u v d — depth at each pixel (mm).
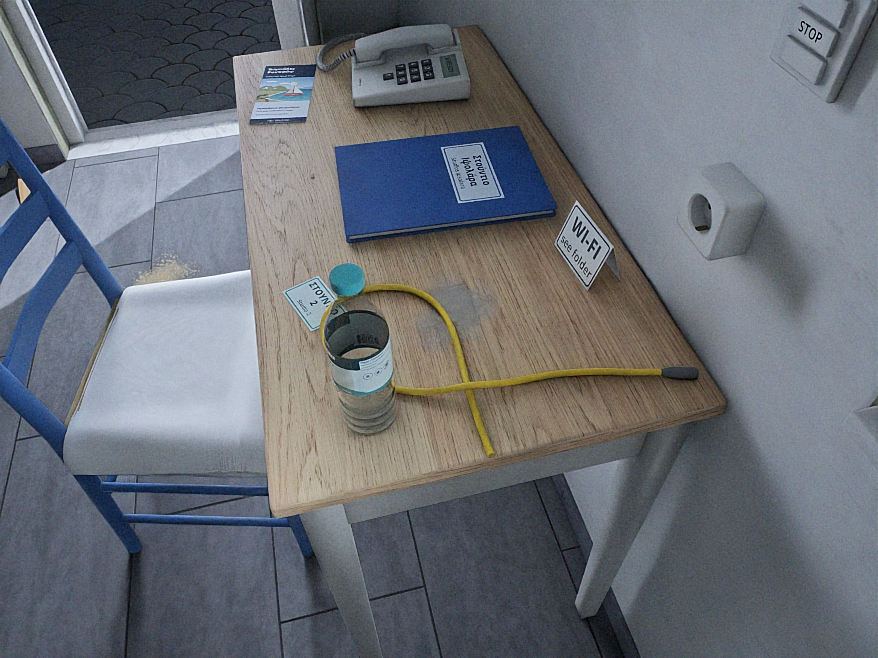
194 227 2169
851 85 506
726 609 859
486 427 730
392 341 816
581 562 1398
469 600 1351
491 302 857
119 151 2477
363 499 770
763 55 593
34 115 2304
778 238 621
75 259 1209
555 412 741
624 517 973
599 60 907
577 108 1009
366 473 695
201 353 1214
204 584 1384
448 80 1160
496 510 1481
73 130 2480
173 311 1287
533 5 1101
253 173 1060
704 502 861
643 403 747
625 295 860
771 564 738
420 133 1127
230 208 2232
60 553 1437
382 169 1034
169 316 1278
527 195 982
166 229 2166
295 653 1291
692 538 914
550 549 1418
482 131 1100
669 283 838
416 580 1380
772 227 626
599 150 962
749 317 689
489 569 1392
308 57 1321
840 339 569
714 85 670
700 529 886
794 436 655
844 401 579
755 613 791
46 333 1869
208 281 1329
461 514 1476
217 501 1511
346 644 1299
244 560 1417
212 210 2227
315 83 1250
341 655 1286
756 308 674
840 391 581
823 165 549
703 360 794
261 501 1508
